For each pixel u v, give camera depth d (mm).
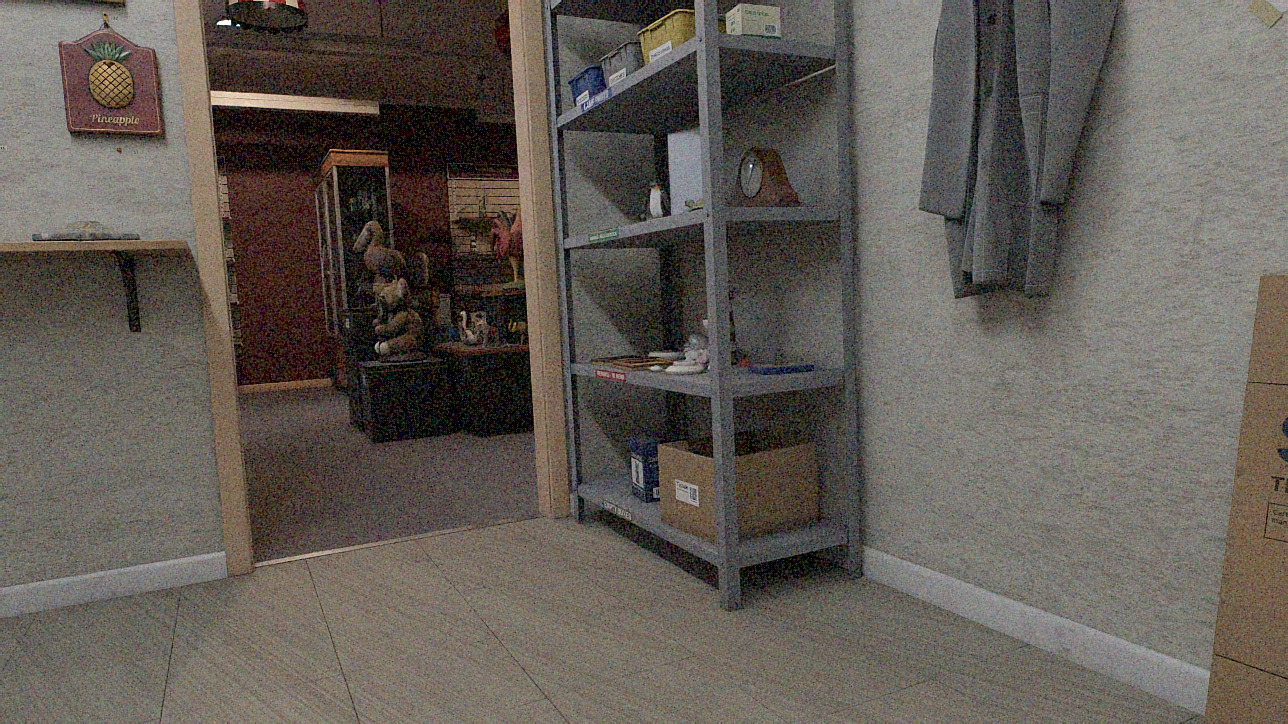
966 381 1666
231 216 7041
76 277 2016
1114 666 1415
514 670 1561
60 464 2022
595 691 1462
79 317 2023
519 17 2493
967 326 1652
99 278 2037
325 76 6804
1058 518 1504
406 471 3470
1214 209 1227
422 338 4462
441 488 3120
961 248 1551
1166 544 1332
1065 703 1344
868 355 1915
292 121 7218
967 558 1702
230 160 7015
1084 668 1460
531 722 1366
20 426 1981
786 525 1968
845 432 2009
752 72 1922
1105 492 1418
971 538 1688
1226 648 1155
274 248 7208
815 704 1380
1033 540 1556
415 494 3042
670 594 1913
